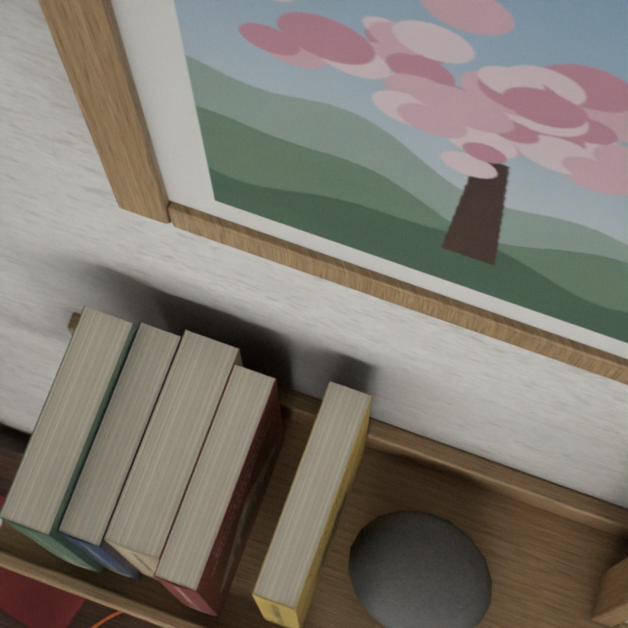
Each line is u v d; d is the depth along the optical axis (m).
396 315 0.722
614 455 0.829
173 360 0.826
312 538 0.801
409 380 0.833
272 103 0.474
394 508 0.982
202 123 0.513
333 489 0.807
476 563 0.932
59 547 0.851
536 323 0.591
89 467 0.810
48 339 1.102
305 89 0.454
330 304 0.744
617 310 0.543
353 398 0.818
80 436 0.802
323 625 0.965
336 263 0.603
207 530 0.802
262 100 0.475
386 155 0.481
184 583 0.796
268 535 0.978
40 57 0.565
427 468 0.988
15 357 1.229
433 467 0.977
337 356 0.840
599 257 0.500
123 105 0.511
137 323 0.943
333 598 0.969
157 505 0.805
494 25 0.375
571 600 0.968
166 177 0.583
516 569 0.972
